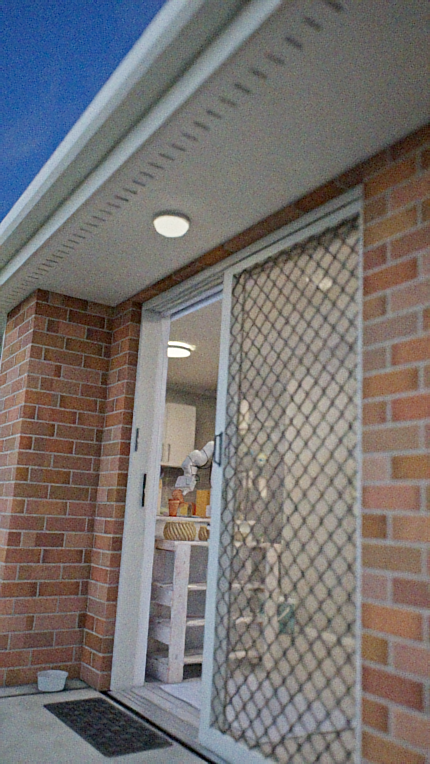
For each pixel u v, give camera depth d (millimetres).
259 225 2647
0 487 3590
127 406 3530
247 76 1786
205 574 4007
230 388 2884
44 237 2935
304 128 2007
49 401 3549
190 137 2094
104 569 3380
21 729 2614
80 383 3668
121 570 3353
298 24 1592
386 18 1560
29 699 3019
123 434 3491
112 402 3649
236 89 1842
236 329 2858
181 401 7638
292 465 2343
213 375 7013
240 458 2626
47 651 3351
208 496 6983
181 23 1733
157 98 2040
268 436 2490
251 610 2408
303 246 2496
